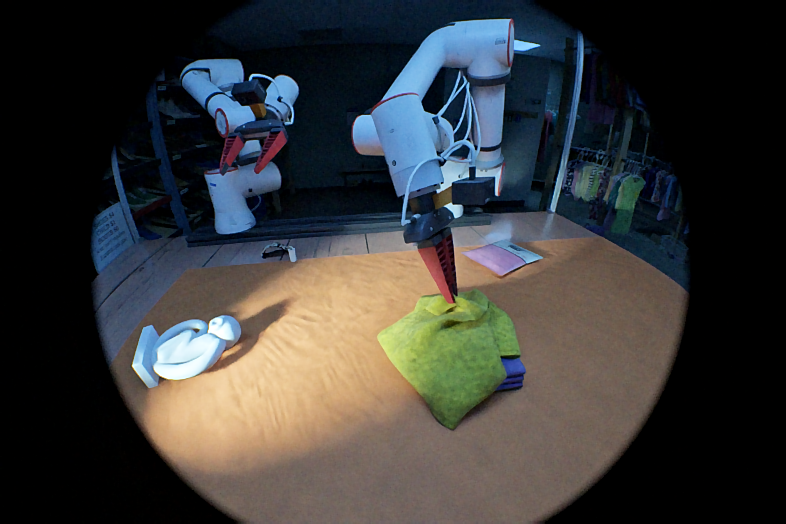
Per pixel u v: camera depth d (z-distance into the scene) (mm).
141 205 1427
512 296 630
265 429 354
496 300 618
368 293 649
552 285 668
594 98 1985
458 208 993
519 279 696
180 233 1777
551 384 411
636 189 1906
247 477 293
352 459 322
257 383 423
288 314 582
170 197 1665
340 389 417
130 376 408
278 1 2047
